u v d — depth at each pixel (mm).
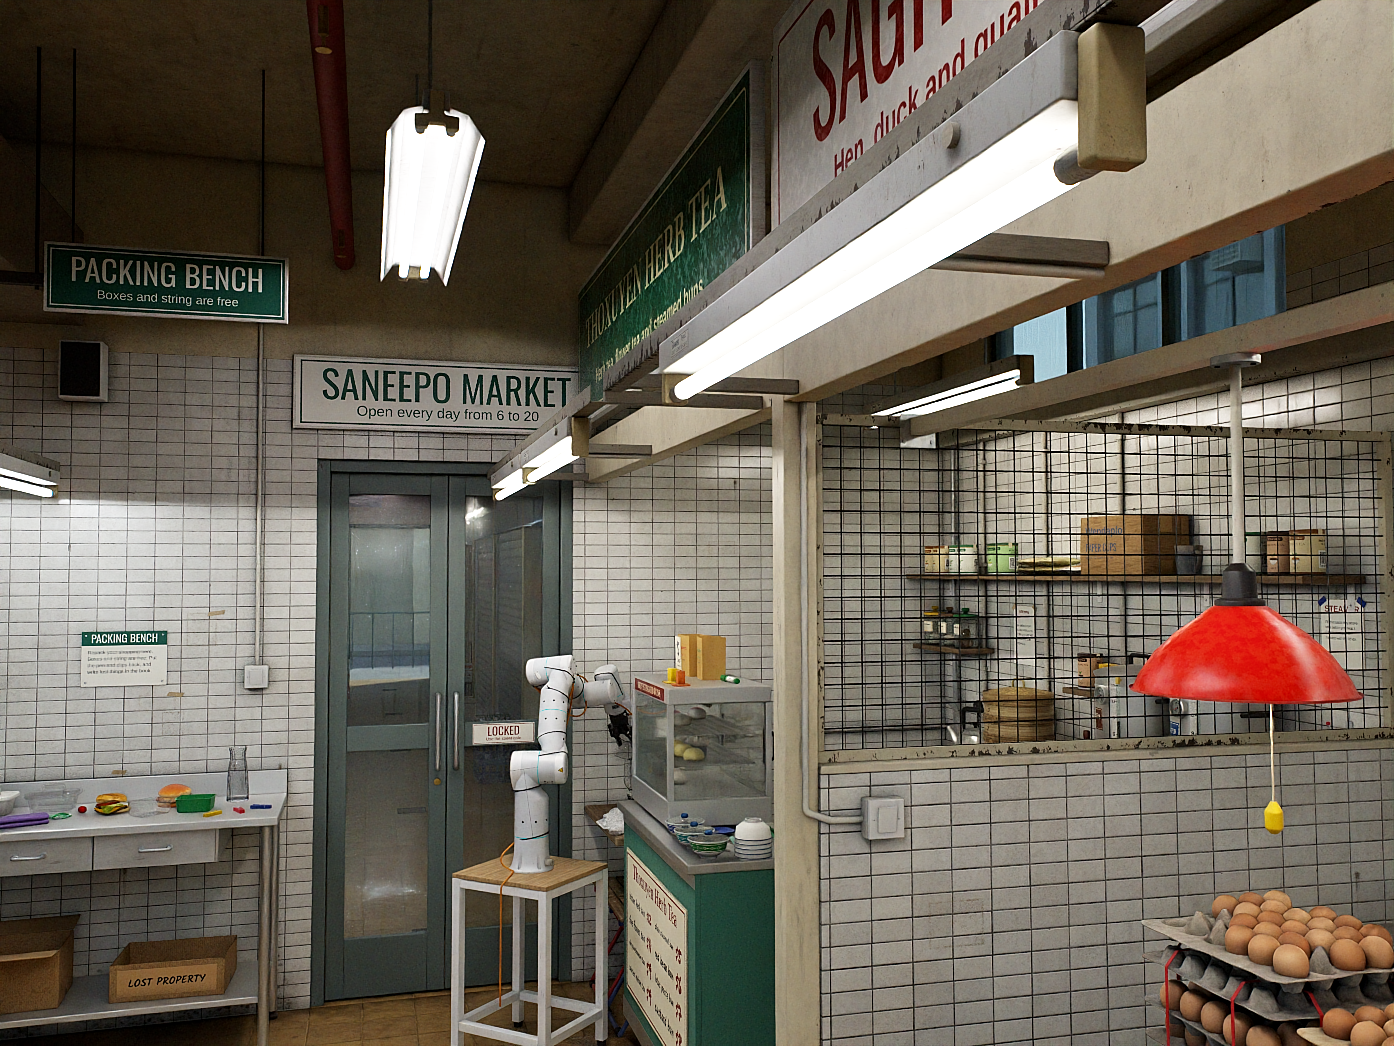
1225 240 1411
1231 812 2985
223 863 4778
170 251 3920
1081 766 2880
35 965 4240
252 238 4898
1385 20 1126
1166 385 3977
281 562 4878
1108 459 4409
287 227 4935
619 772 5211
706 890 3543
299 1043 4488
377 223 5031
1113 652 4371
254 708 4830
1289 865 3023
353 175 5013
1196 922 1939
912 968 2745
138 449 4754
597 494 5233
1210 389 3786
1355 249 3327
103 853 4220
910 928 2747
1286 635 1682
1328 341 3315
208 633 4795
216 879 4769
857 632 5531
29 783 4581
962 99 1021
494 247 5156
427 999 4932
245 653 4829
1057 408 4600
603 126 4484
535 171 5031
